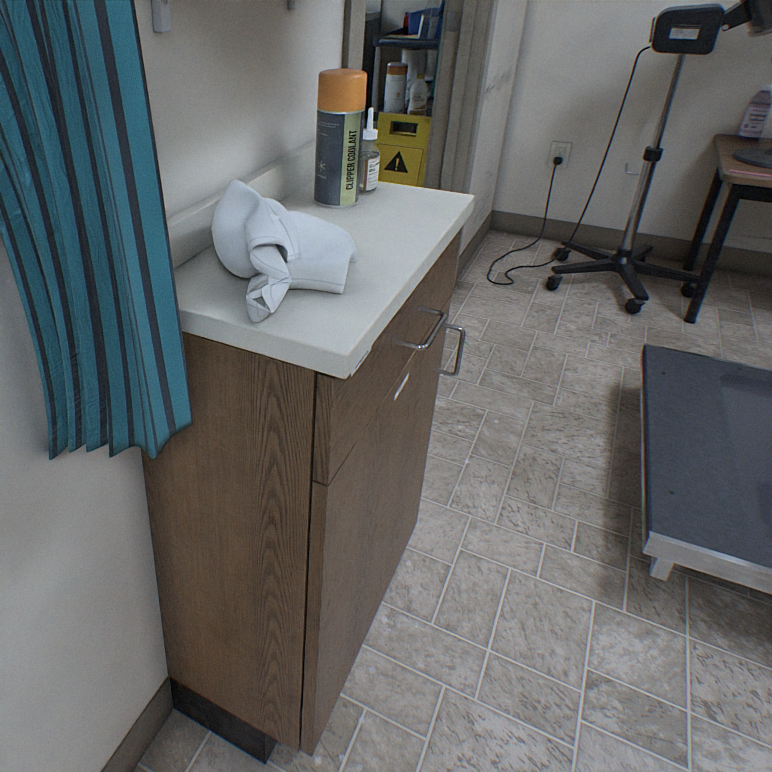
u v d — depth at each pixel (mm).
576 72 2534
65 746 838
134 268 541
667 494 1293
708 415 1509
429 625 1230
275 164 954
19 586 687
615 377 1929
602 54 2467
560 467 1599
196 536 851
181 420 634
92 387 592
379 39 2825
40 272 567
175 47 708
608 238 2724
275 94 928
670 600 1269
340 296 705
